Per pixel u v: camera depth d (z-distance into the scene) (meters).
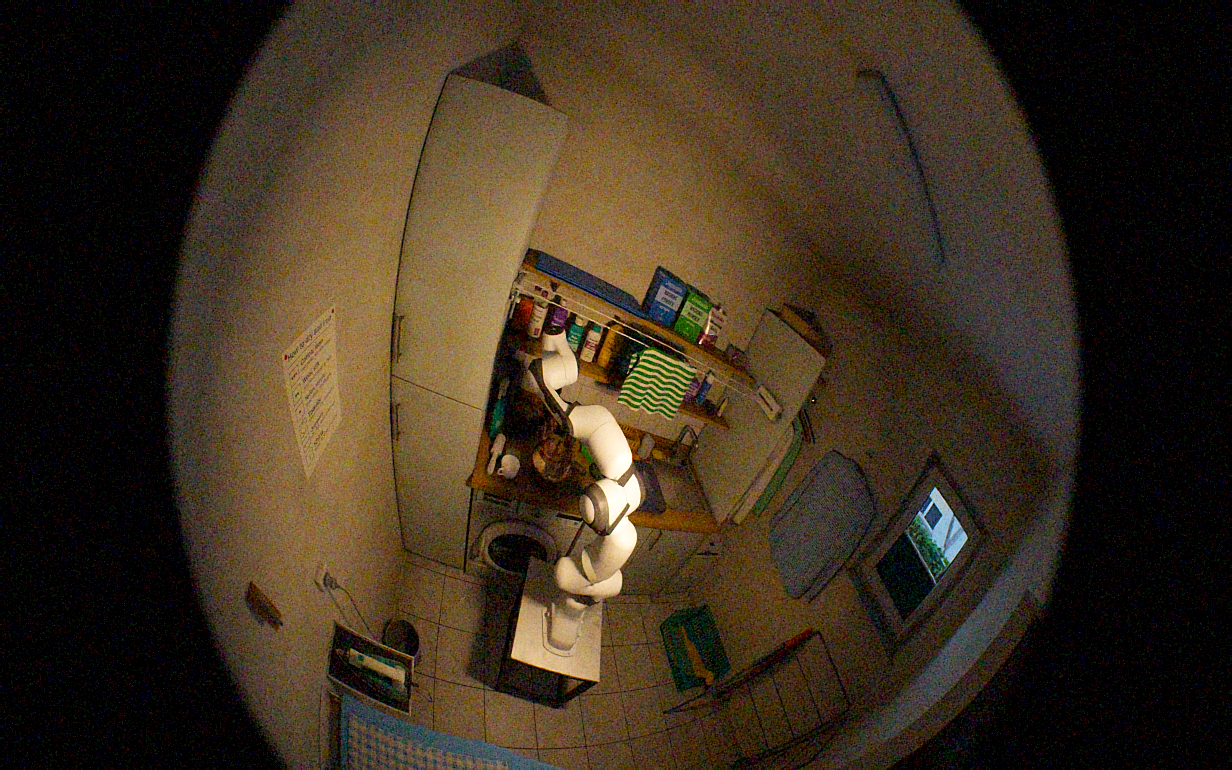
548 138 0.700
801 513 1.542
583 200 1.308
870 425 1.336
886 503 1.122
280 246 0.195
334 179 0.288
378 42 0.200
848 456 1.440
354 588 0.629
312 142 0.181
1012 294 0.196
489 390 1.250
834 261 1.519
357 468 0.691
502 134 0.661
